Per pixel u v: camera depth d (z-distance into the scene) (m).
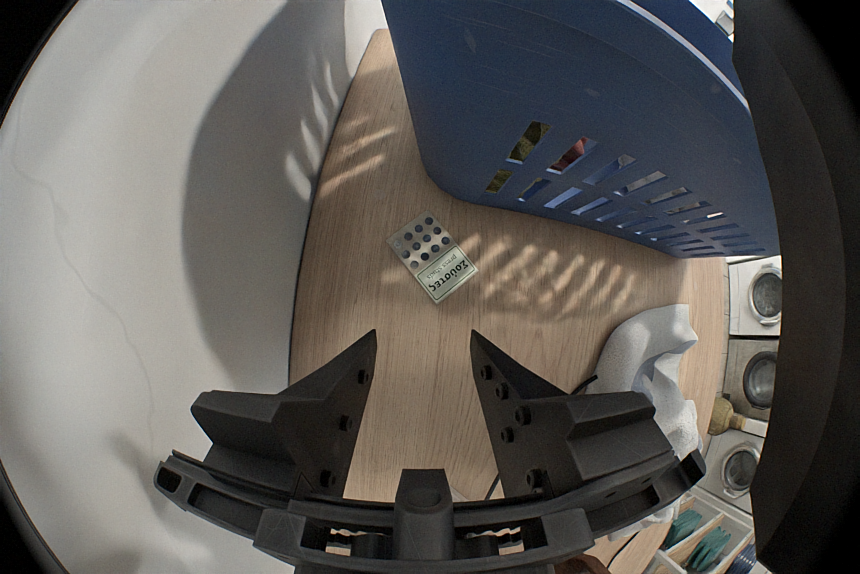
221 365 0.154
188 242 0.112
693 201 0.137
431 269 0.280
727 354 1.266
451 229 0.287
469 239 0.287
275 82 0.145
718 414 1.017
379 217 0.284
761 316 0.916
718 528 0.637
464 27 0.066
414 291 0.281
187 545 0.075
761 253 0.147
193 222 0.113
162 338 0.097
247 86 0.117
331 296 0.276
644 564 0.273
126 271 0.069
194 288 0.123
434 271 0.280
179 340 0.111
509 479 0.078
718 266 0.314
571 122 0.111
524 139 0.225
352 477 0.265
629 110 0.084
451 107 0.128
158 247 0.089
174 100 0.066
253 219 0.177
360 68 0.296
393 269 0.281
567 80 0.081
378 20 0.303
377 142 0.289
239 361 0.178
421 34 0.079
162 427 0.089
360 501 0.053
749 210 0.100
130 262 0.071
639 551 0.274
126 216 0.063
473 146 0.165
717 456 1.072
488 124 0.133
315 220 0.280
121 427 0.059
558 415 0.053
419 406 0.274
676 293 0.301
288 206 0.231
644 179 0.263
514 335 0.284
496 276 0.286
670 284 0.301
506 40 0.068
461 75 0.097
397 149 0.289
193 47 0.057
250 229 0.176
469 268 0.282
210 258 0.135
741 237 0.145
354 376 0.093
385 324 0.278
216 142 0.112
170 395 0.100
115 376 0.061
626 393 0.051
